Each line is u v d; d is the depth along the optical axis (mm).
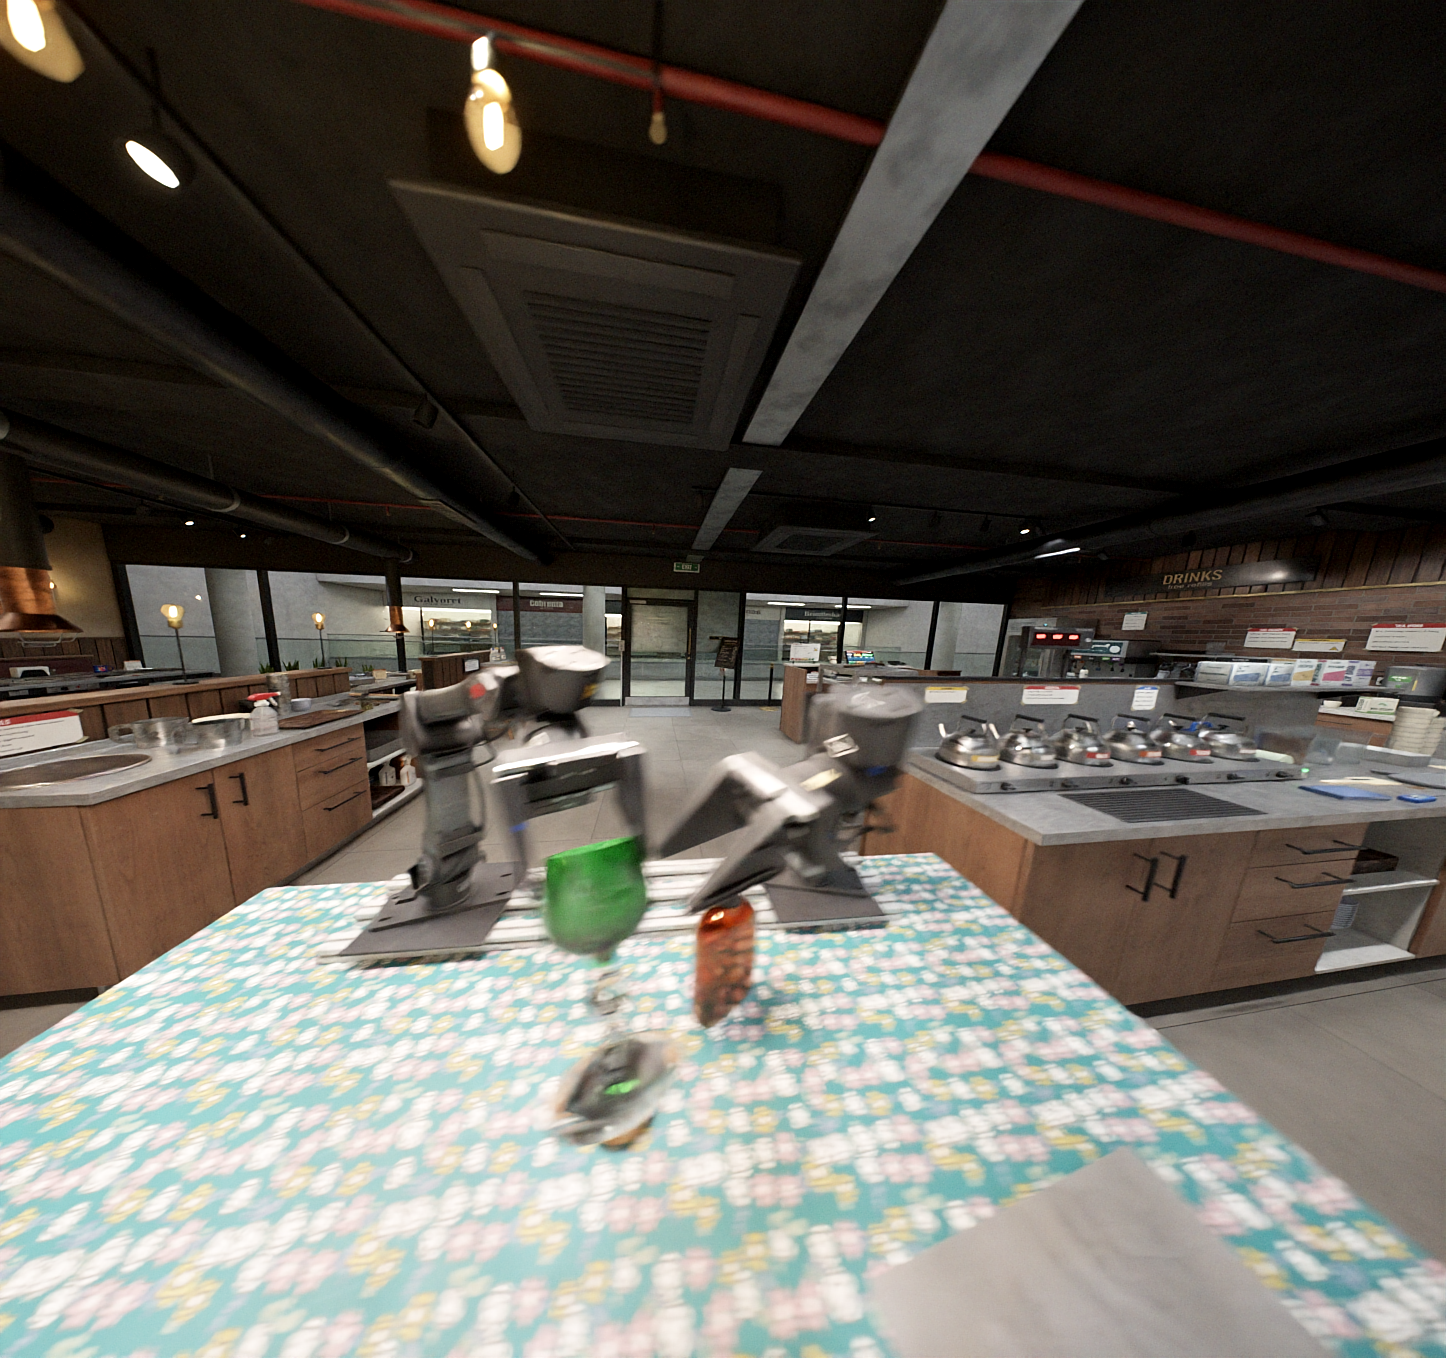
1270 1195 309
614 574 5165
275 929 549
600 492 2856
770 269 879
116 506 3554
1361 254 962
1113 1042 425
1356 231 942
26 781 997
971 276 1085
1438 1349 243
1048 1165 323
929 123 730
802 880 634
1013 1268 269
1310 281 1073
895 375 1501
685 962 513
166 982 465
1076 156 812
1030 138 785
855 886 629
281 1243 272
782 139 797
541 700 314
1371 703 2728
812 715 376
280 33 672
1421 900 1247
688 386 1304
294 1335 237
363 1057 390
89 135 822
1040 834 890
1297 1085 943
